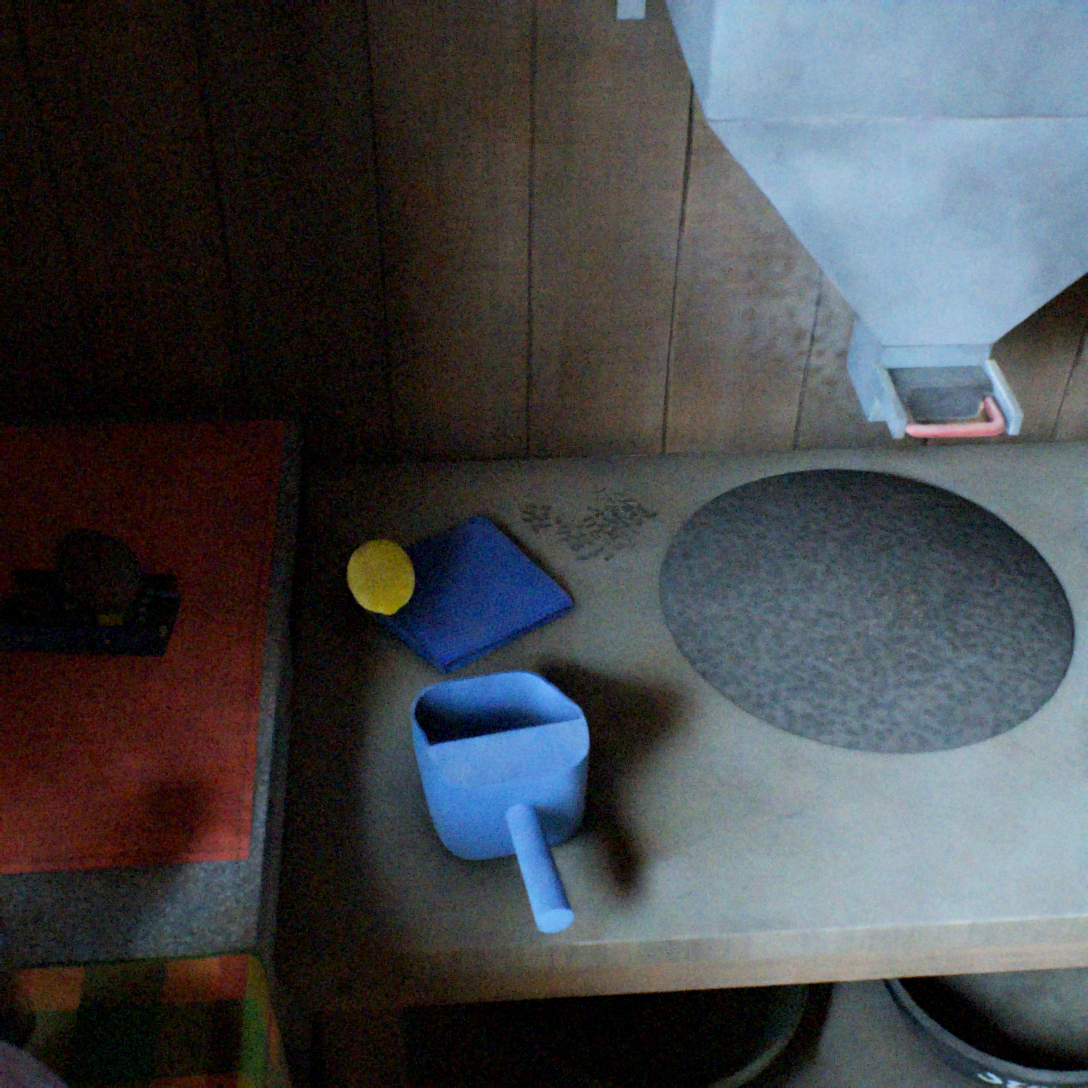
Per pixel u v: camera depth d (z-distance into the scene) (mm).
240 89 1291
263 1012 1035
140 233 1375
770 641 1377
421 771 1217
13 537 1363
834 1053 1630
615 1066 1606
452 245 1409
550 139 1346
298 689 1324
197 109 1300
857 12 972
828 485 1552
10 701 1212
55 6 1232
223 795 1144
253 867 1096
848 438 1604
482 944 1131
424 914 1150
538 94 1316
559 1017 1648
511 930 1141
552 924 1068
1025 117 1035
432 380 1510
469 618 1380
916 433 1149
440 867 1184
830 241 1103
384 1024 1252
